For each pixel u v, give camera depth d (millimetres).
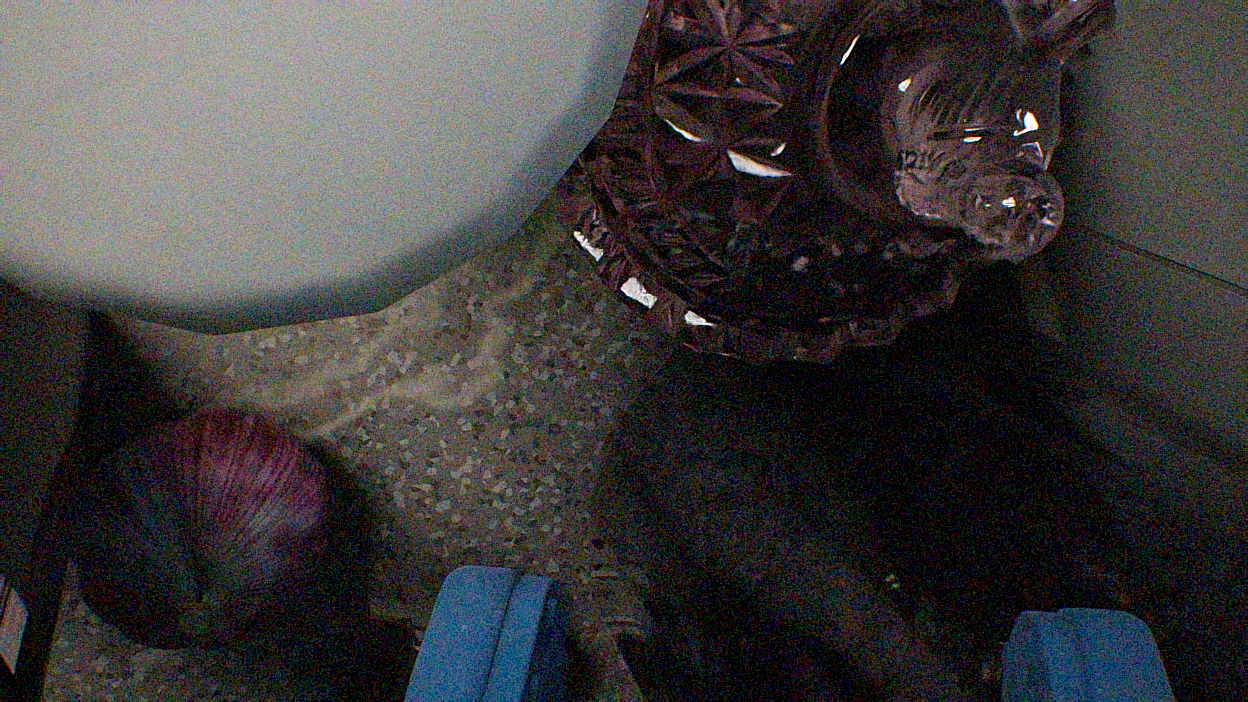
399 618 287
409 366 286
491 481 305
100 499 243
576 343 299
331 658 309
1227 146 233
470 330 287
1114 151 270
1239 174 234
